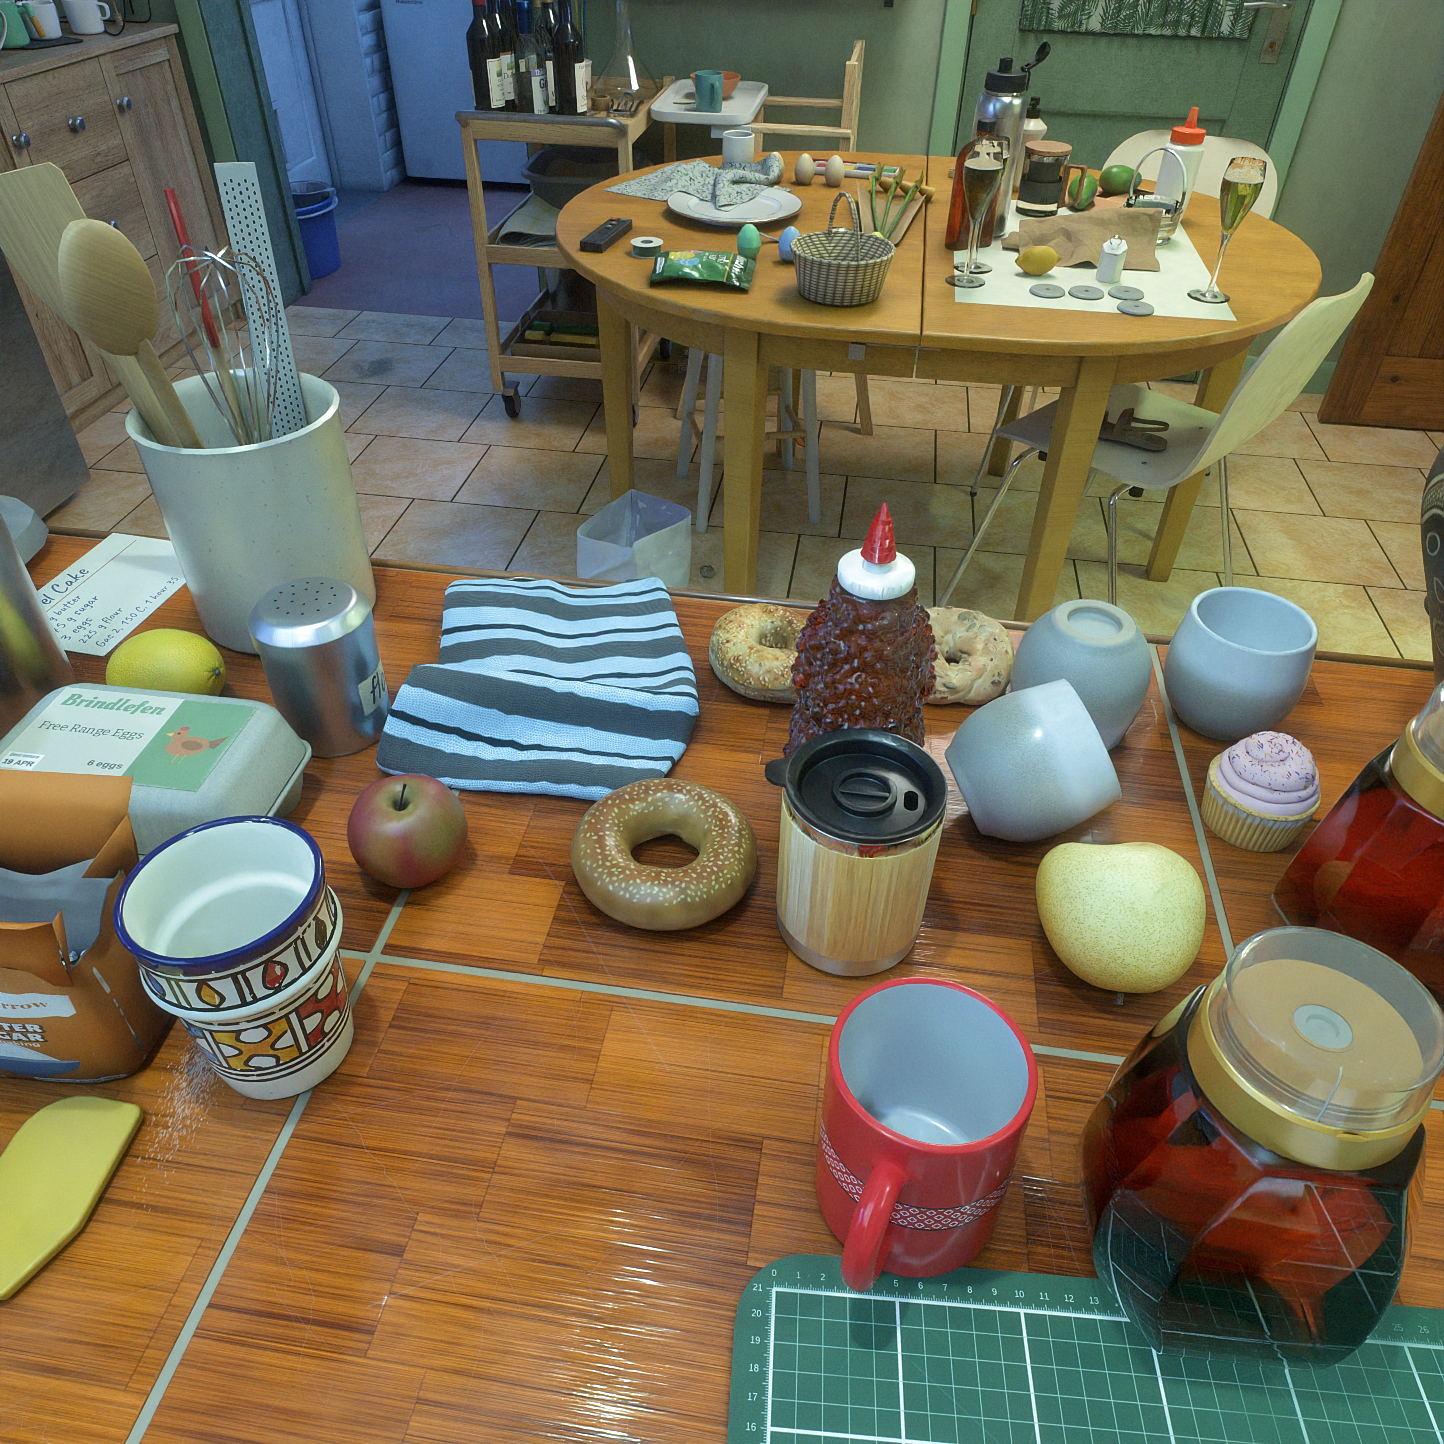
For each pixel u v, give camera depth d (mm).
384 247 4338
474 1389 418
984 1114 473
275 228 3682
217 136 3386
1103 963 528
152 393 698
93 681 746
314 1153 489
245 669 760
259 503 695
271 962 444
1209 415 2182
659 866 625
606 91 3048
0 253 2385
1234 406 1773
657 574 2003
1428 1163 495
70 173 2857
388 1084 516
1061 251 1996
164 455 671
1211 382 2230
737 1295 446
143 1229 462
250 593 733
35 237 631
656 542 1972
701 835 611
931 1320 437
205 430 766
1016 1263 458
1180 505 2411
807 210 2218
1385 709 747
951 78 2997
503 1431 407
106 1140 484
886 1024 466
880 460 2994
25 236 631
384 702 701
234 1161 486
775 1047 535
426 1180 481
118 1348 427
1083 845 547
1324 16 2789
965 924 596
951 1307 441
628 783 654
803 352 1831
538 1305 442
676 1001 556
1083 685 667
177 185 3297
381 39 4742
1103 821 659
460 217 4668
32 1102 506
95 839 495
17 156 2681
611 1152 492
